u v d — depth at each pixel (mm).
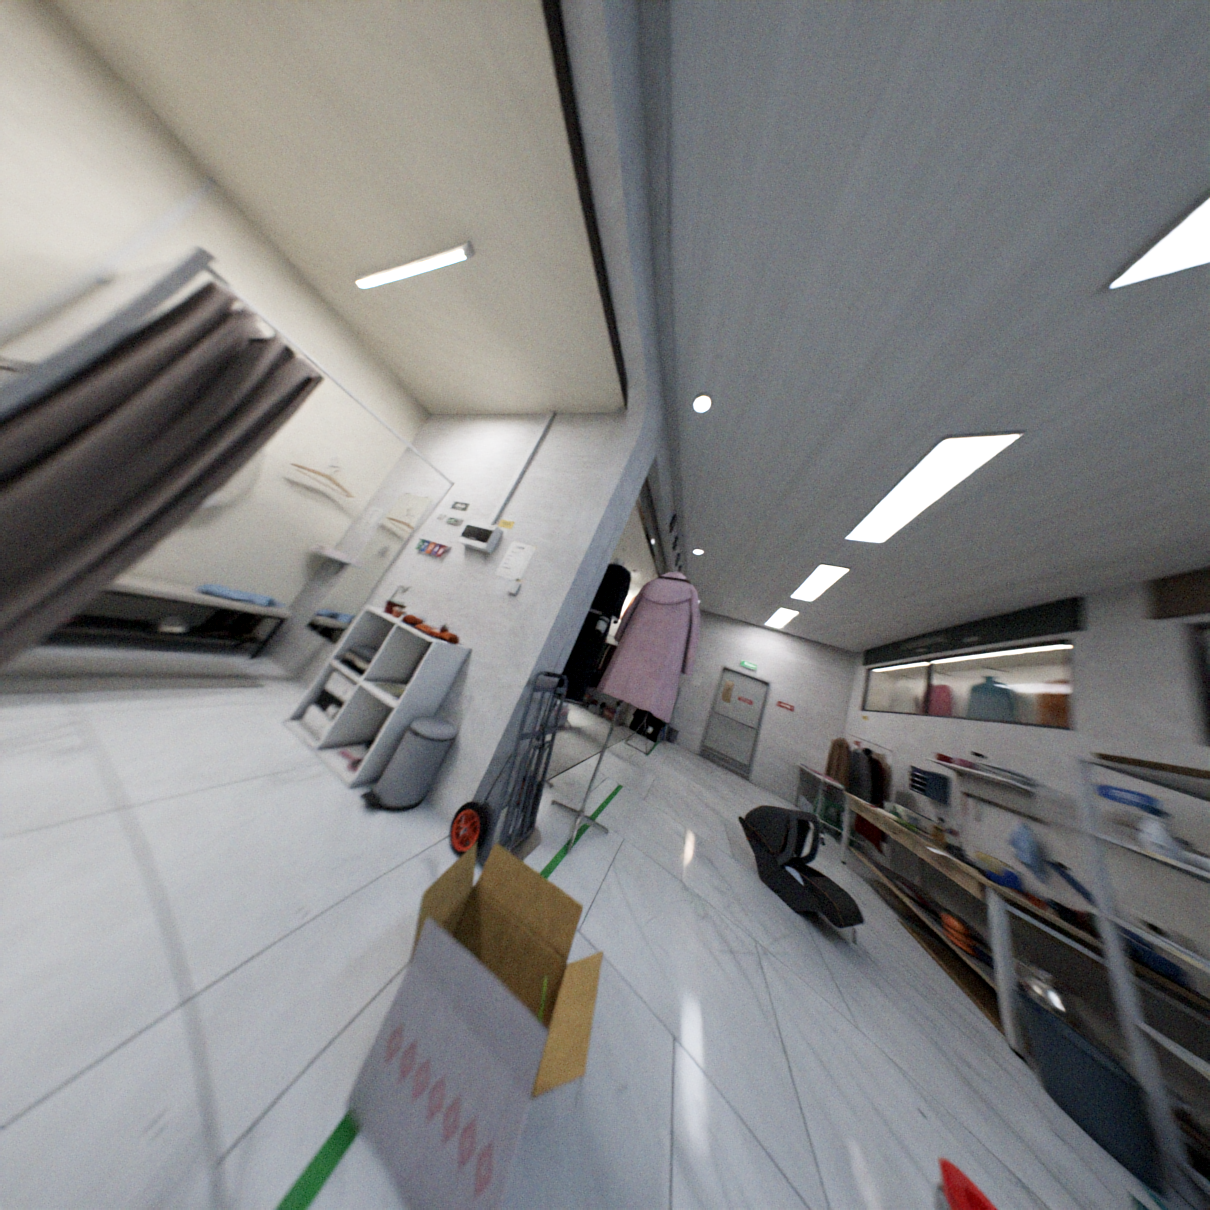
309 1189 616
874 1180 989
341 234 1922
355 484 2820
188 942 815
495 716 1543
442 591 2106
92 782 1123
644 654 1834
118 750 1260
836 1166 963
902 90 1110
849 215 1302
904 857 3495
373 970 852
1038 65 1055
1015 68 1062
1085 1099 1634
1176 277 1285
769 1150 908
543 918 901
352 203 1749
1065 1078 1667
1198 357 1432
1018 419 1709
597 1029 928
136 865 931
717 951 1377
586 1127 775
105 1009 718
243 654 2364
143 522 1438
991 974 2094
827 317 1560
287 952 836
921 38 1057
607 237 1368
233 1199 598
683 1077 932
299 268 2283
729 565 4367
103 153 1812
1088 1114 1627
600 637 2086
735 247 1465
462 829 1286
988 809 2815
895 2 1036
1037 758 2591
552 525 1994
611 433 2090
